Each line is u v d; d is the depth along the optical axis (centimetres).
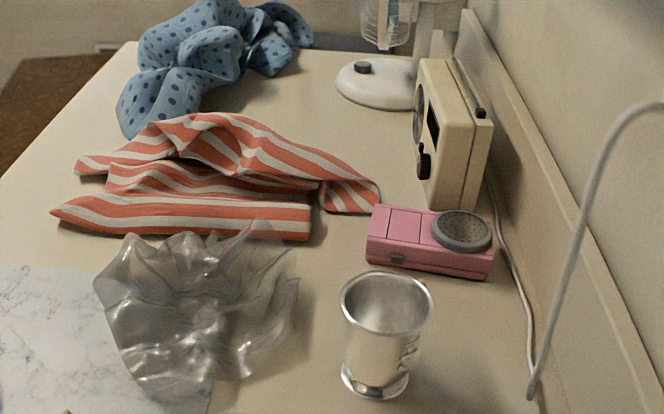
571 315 46.9
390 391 46.0
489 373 48.2
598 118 48.6
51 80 206.6
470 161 62.9
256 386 46.2
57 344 48.2
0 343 47.7
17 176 69.3
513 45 75.6
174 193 64.7
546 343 35.8
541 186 56.8
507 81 74.5
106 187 65.5
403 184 71.5
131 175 64.5
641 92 41.0
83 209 60.3
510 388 46.9
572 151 54.1
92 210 60.3
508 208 67.7
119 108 81.7
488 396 46.2
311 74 98.1
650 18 39.6
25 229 60.9
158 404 44.1
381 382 44.3
